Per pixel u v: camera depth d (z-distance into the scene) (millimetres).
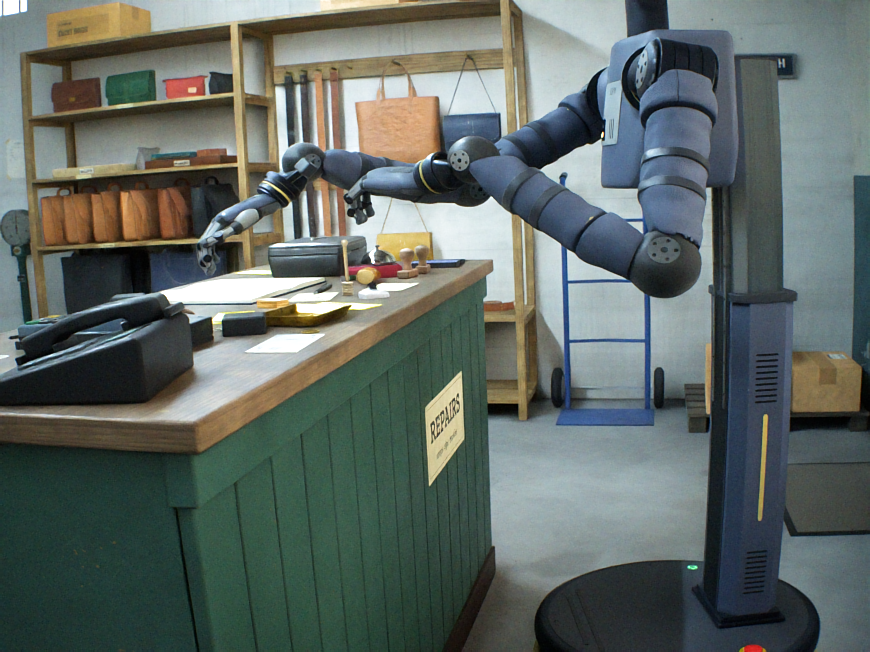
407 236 4391
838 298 4096
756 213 1497
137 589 915
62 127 4856
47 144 4896
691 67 1250
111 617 931
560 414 4157
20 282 4988
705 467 3307
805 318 4149
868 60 3500
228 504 956
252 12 4495
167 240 4391
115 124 4777
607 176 1534
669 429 3837
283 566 1096
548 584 2414
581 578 1875
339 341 1240
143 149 4459
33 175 4499
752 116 1469
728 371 1565
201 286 1917
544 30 4191
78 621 944
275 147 4548
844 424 3722
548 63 4216
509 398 4139
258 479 1032
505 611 2268
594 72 4175
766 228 1502
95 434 869
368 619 1415
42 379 914
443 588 1920
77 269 4592
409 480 1668
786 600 1686
